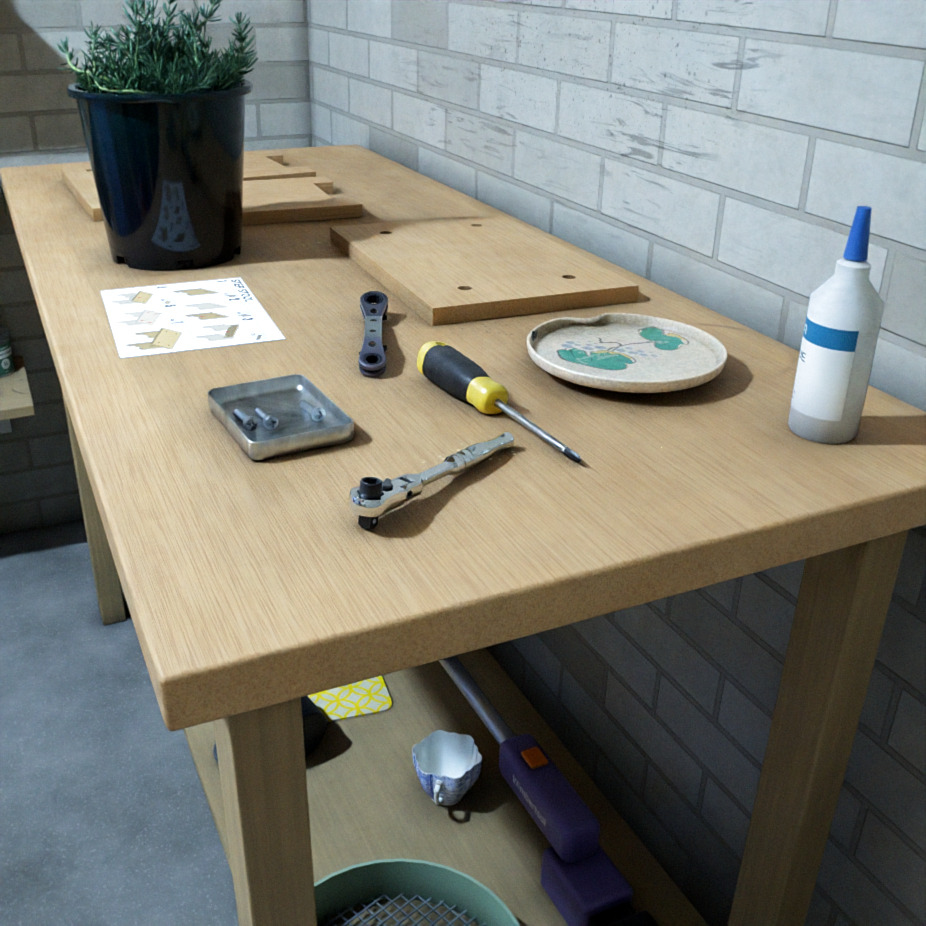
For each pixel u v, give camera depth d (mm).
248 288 1075
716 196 1032
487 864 1262
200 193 1099
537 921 1187
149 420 773
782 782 934
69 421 1775
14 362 2070
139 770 1627
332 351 913
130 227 1107
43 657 1880
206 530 629
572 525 644
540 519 650
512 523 645
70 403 812
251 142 2143
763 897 992
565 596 596
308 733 1400
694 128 1044
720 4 974
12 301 2069
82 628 1964
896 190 827
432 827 1315
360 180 1596
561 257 1144
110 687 1809
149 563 594
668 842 1347
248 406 790
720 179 1022
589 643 1452
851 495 687
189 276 1113
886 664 931
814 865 966
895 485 702
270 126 2145
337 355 904
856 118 850
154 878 1436
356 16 1835
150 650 524
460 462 688
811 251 926
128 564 593
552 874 1191
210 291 1064
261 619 547
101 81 1037
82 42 1925
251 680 524
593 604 608
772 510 667
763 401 831
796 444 758
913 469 725
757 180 974
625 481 699
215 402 767
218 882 1433
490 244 1189
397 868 1188
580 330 937
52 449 2235
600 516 655
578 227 1282
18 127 1939
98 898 1402
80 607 2026
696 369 855
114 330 951
